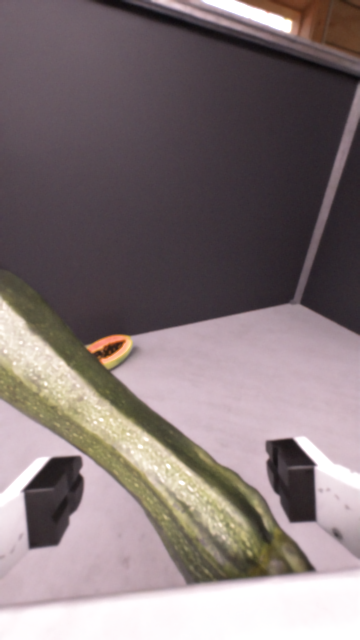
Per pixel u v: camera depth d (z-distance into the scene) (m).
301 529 0.286
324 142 0.604
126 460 0.068
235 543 0.057
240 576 0.052
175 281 0.634
